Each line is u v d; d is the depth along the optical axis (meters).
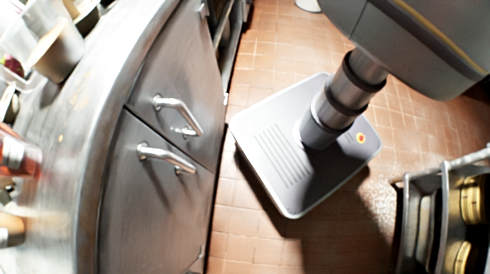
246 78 1.241
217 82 0.716
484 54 0.064
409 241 0.679
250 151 0.792
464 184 0.455
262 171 0.765
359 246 0.877
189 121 0.365
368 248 0.867
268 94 1.195
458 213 0.432
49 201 0.142
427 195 0.745
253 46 1.337
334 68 1.255
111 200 0.209
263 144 0.799
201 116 0.582
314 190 0.731
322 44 1.336
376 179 0.994
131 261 0.241
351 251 0.874
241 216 0.977
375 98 1.169
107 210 0.199
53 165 0.157
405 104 1.150
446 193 0.480
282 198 0.728
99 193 0.189
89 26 0.234
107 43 0.216
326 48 1.321
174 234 0.436
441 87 0.144
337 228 0.926
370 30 0.161
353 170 0.746
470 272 0.276
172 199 0.419
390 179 0.963
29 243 0.120
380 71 0.301
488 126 1.041
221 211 0.987
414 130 1.081
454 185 0.475
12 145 0.103
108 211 0.201
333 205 0.968
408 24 0.115
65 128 0.172
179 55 0.362
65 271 0.116
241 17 1.174
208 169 0.755
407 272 0.619
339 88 0.423
